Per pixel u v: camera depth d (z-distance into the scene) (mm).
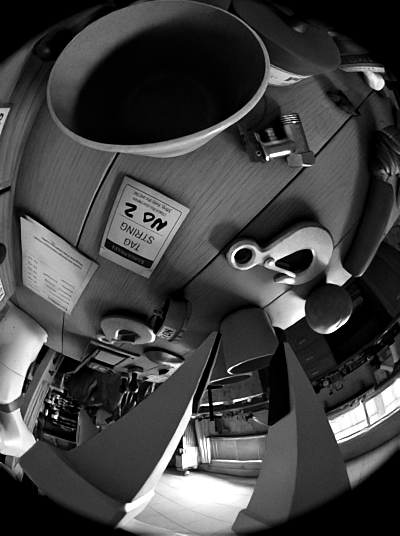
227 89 54
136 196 114
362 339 975
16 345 169
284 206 130
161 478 808
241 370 199
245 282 187
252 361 210
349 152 85
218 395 716
